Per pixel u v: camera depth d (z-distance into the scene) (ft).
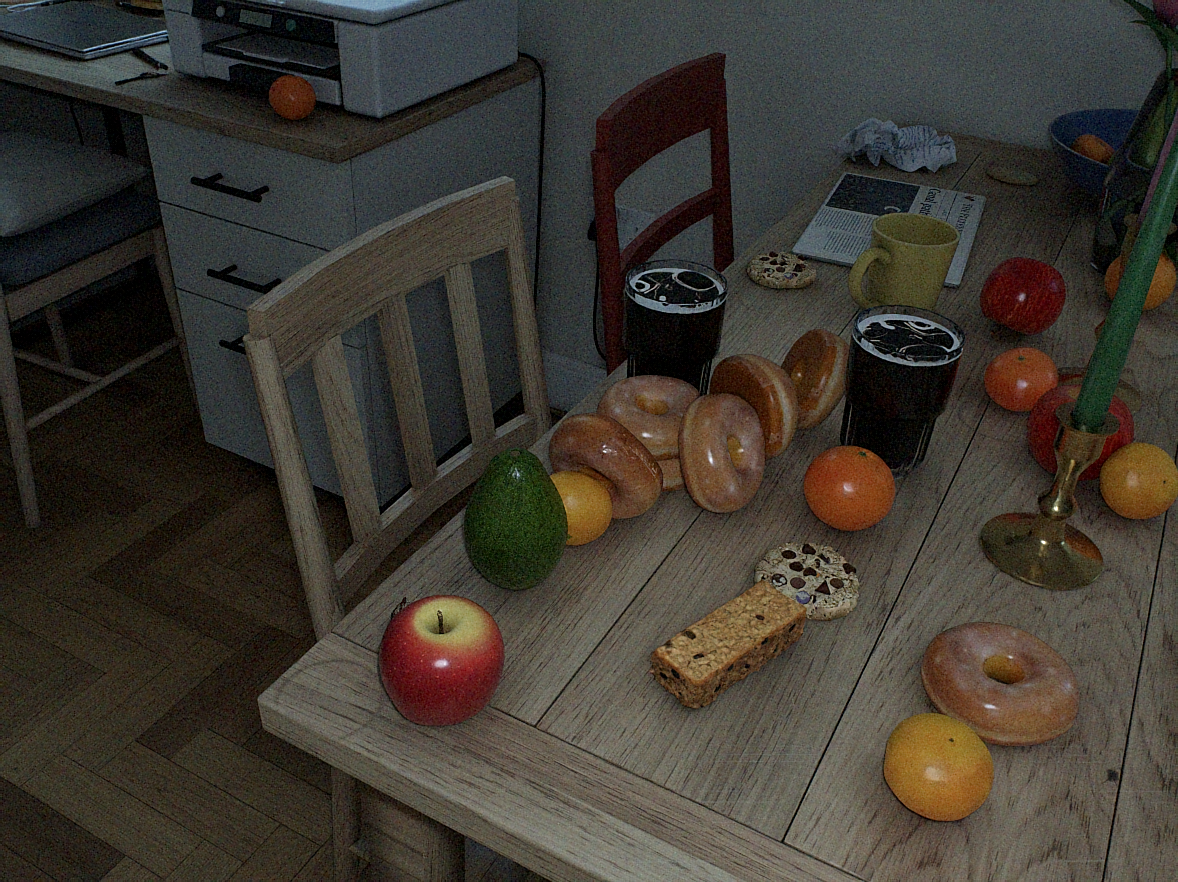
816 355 2.952
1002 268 3.515
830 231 4.221
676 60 6.061
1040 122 5.295
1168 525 2.777
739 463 2.722
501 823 1.961
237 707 5.329
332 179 5.193
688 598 2.479
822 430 3.088
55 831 4.710
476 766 2.062
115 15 6.598
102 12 6.648
